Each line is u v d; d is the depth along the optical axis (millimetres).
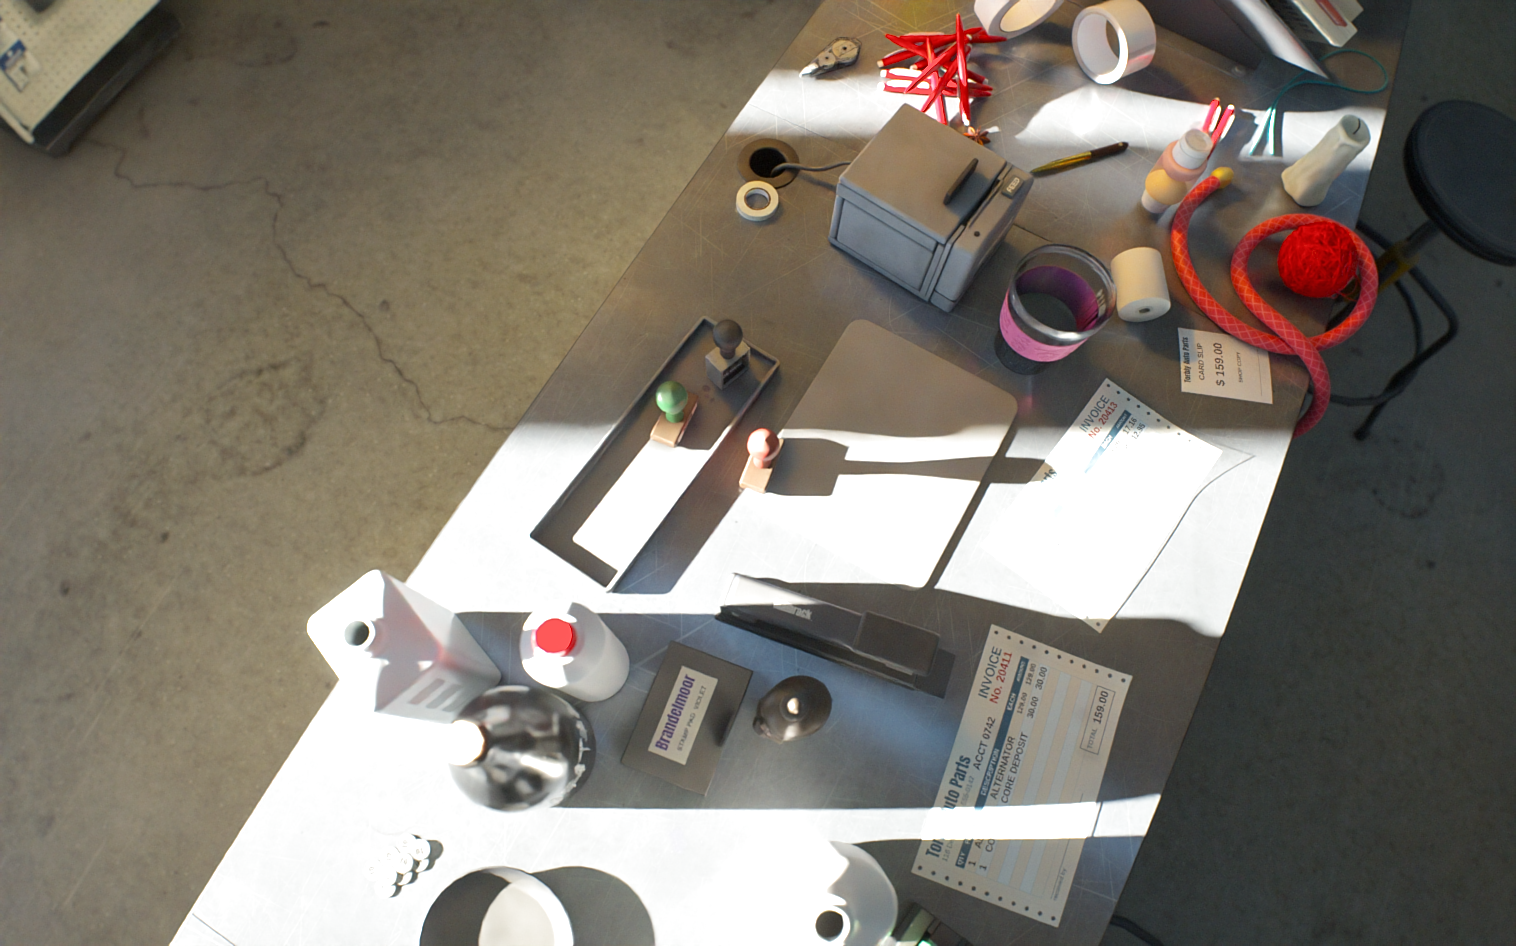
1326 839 1710
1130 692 817
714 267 954
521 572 836
